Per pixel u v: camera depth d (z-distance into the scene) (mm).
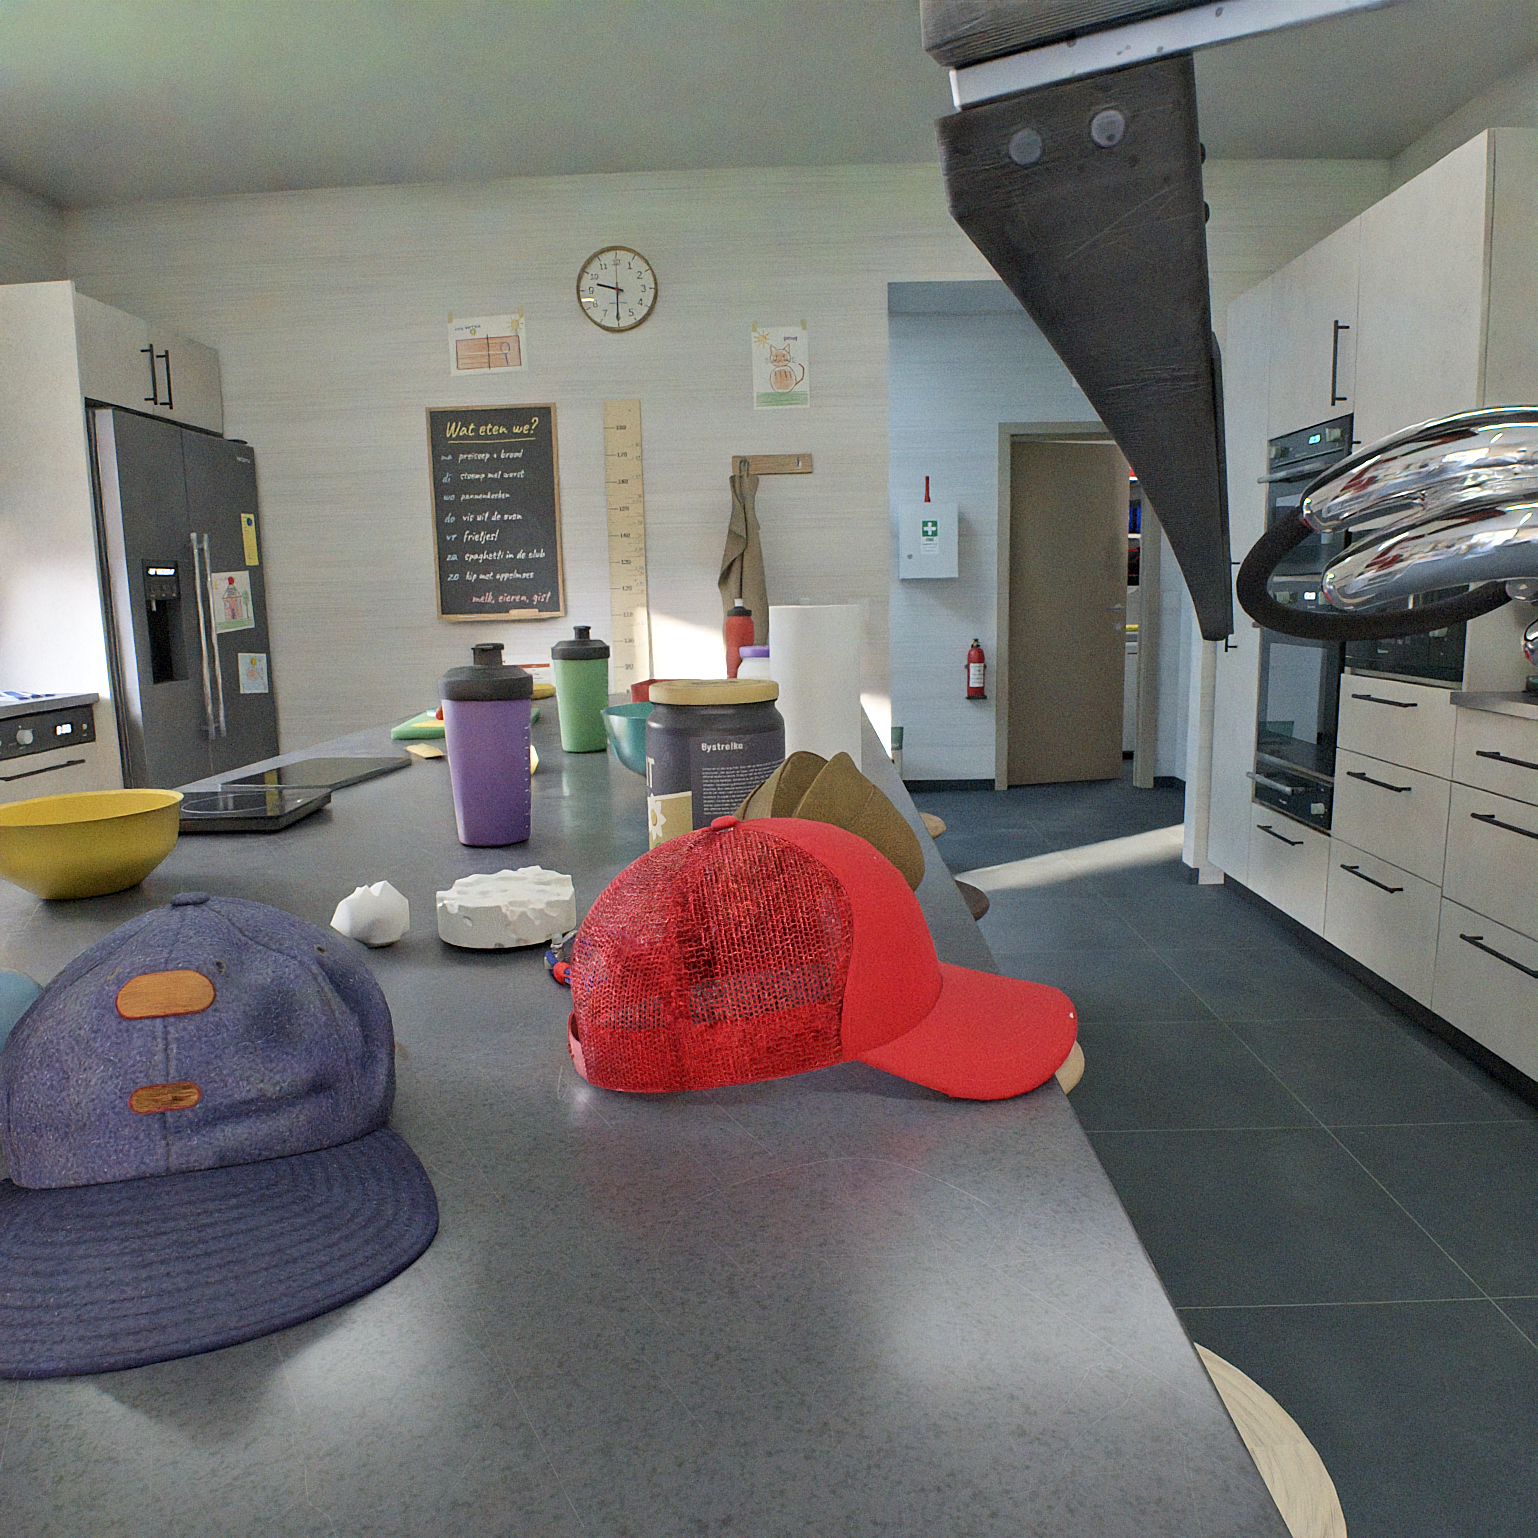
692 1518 284
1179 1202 2069
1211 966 3373
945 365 6089
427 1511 287
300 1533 279
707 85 3272
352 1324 366
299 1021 448
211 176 3820
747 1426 318
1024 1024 555
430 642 4259
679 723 909
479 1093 543
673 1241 414
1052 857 4809
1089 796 6208
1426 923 2725
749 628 2658
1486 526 131
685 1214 432
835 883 532
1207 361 152
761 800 762
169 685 3535
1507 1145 2225
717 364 4054
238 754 3976
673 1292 382
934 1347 351
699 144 3715
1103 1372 336
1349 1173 2147
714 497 4135
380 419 4124
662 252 3994
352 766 1592
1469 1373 1570
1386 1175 2133
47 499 3240
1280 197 3891
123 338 3490
